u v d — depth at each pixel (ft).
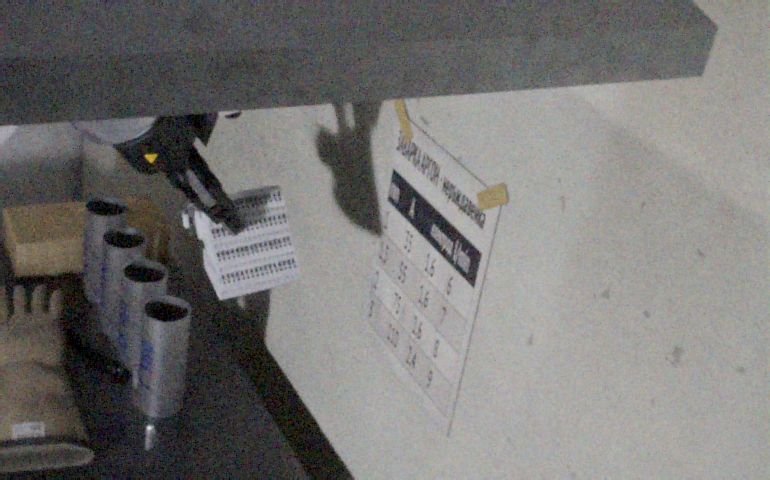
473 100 3.512
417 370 4.038
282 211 3.741
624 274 2.973
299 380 5.042
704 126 2.657
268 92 1.648
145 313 4.550
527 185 3.310
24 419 4.352
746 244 2.586
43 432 4.303
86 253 5.212
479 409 3.702
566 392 3.264
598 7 1.932
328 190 4.533
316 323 4.799
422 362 3.998
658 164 2.809
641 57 1.981
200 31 1.575
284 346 5.153
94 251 5.173
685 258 2.765
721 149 2.619
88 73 1.499
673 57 2.020
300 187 4.778
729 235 2.629
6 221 5.491
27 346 4.791
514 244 3.406
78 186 8.315
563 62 1.899
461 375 3.772
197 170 3.377
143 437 4.544
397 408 4.223
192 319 5.312
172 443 4.537
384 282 4.184
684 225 2.754
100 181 7.792
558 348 3.272
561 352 3.261
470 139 3.553
